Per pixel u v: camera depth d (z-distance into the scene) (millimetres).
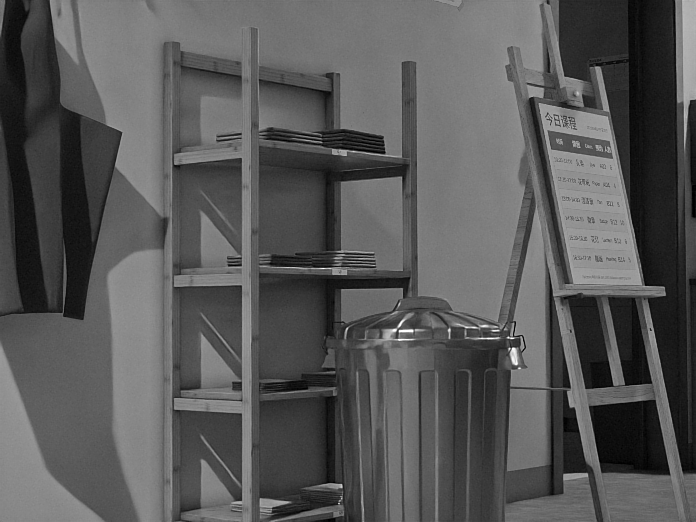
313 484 4173
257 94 3572
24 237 3344
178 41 3813
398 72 4535
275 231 4080
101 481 3570
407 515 3434
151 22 3741
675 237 5923
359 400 3504
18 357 3389
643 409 5969
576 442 7214
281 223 4100
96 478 3558
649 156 6010
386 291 4457
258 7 4052
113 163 3531
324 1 4271
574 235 4272
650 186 6003
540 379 5113
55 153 3403
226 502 3900
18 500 3377
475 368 3457
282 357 4087
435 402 3429
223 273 3643
